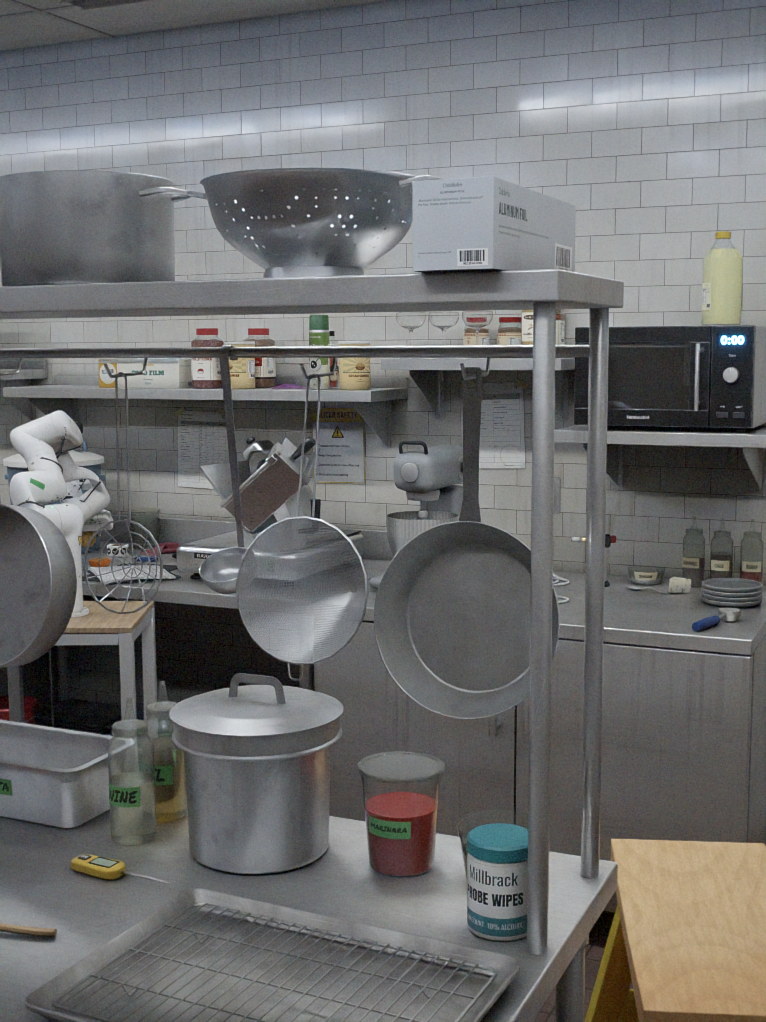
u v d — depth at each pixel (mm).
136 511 4773
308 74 4274
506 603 1693
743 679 3160
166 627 4780
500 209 1398
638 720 3283
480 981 1442
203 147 4472
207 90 4438
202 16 4297
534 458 1439
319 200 1527
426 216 1411
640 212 3877
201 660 4733
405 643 1741
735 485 3858
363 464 4358
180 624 4753
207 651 4717
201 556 3951
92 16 4286
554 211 1581
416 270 1425
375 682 3585
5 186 1720
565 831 3403
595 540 1667
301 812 1748
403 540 3732
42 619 2008
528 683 1650
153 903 1655
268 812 1725
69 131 4695
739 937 2157
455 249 1401
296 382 4413
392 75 4152
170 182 1785
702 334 3429
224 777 1722
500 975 1445
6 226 1730
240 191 1549
